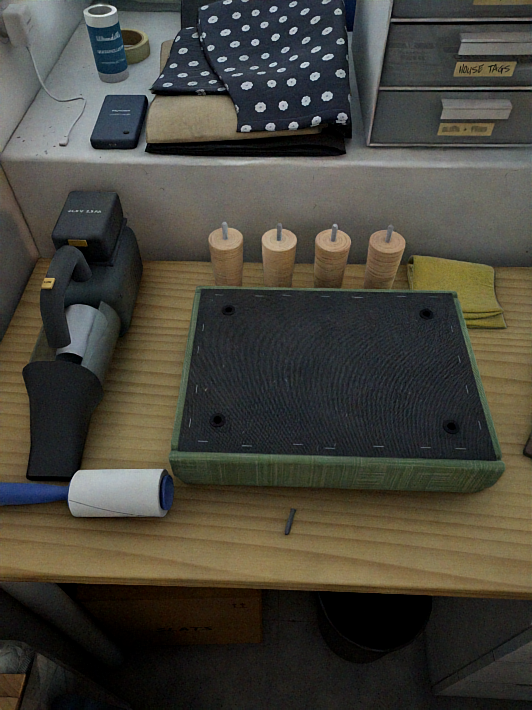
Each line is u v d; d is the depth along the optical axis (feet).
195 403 2.017
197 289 2.408
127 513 1.919
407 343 2.196
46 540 1.978
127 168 2.591
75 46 3.342
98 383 2.166
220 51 2.764
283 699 4.057
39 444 2.112
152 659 4.226
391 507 2.048
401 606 4.208
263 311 2.313
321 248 2.400
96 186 2.676
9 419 2.305
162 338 2.587
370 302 2.343
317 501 2.064
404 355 2.156
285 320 2.280
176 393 2.384
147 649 4.269
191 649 4.266
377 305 2.332
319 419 1.970
